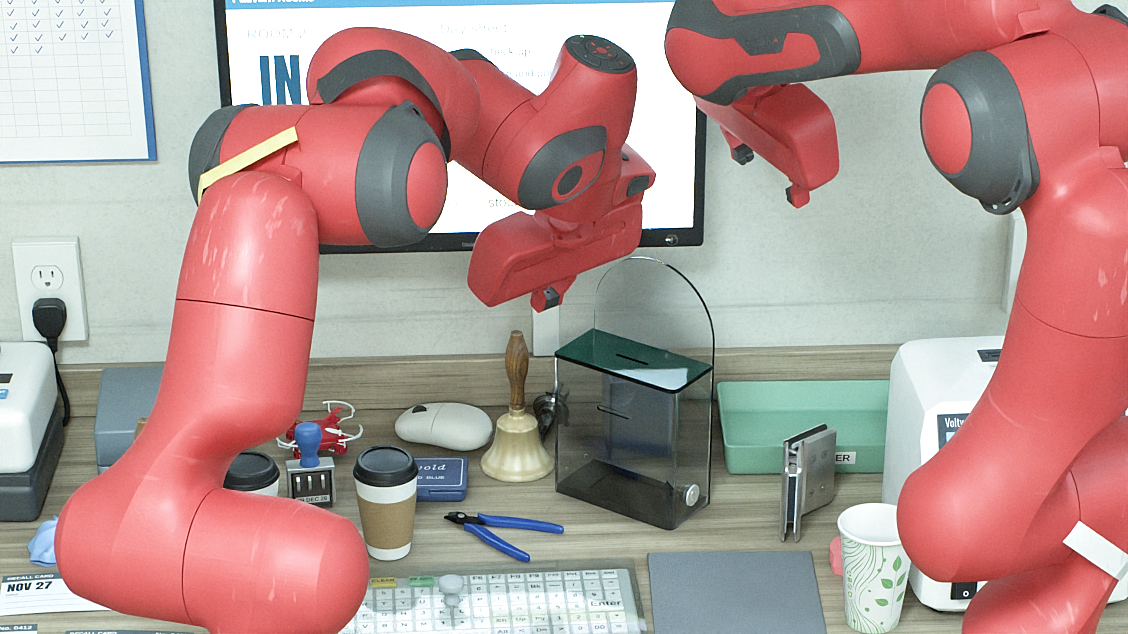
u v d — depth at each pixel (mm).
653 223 2813
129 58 2763
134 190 2856
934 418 2568
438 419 2900
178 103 2807
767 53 2207
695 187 2795
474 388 2986
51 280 2876
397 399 2987
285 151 2098
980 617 2220
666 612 2623
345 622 2059
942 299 2988
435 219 2127
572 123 2463
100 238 2882
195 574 2032
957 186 2003
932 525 2102
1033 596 2208
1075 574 2180
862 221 2931
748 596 2650
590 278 2946
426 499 2812
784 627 2601
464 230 2803
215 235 2030
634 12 2689
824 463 2779
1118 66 1987
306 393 2976
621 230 2695
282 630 2042
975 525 2093
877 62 2144
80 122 2796
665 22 2697
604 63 2474
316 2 2662
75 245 2859
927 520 2105
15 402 2727
